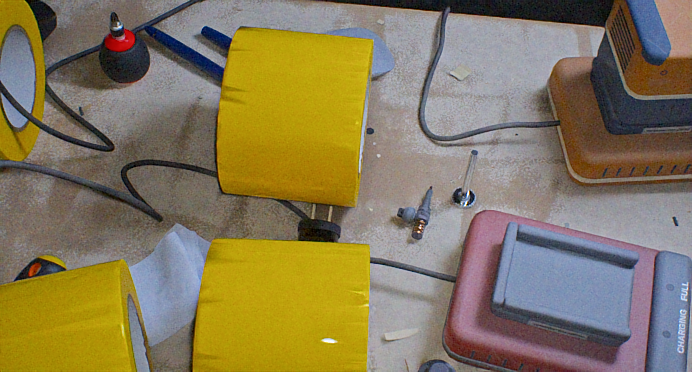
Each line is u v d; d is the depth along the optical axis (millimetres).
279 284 525
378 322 655
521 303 593
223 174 639
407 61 803
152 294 660
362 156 718
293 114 615
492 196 722
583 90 732
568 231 654
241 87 617
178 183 719
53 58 791
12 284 541
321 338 511
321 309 517
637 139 705
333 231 666
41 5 805
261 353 509
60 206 703
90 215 699
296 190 646
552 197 723
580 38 826
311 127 615
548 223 661
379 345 644
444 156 743
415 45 814
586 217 713
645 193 728
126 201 708
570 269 620
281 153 622
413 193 721
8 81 730
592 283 614
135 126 751
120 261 555
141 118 756
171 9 830
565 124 724
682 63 623
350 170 625
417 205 715
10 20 674
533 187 728
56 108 759
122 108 761
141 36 810
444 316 659
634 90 651
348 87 617
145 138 744
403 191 722
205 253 681
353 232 698
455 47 815
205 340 510
